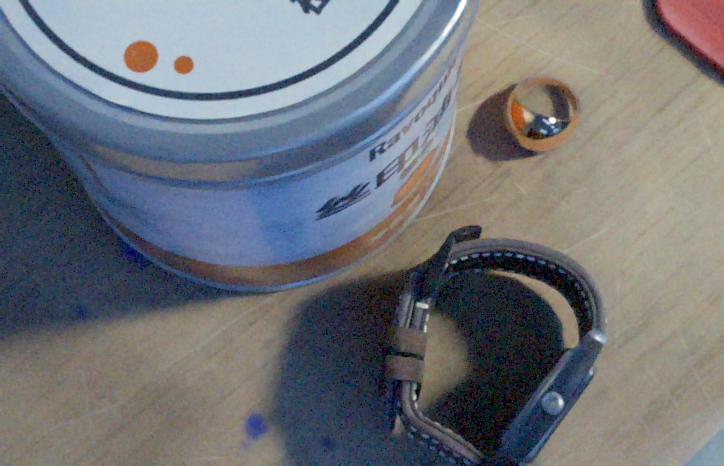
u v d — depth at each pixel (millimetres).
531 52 393
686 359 370
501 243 348
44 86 261
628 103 388
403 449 365
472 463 335
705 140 385
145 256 376
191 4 265
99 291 377
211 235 319
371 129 268
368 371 371
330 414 368
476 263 361
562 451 365
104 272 378
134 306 376
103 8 265
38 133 388
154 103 260
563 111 388
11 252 380
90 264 379
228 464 365
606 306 374
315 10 265
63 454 366
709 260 377
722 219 380
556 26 394
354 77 262
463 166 384
